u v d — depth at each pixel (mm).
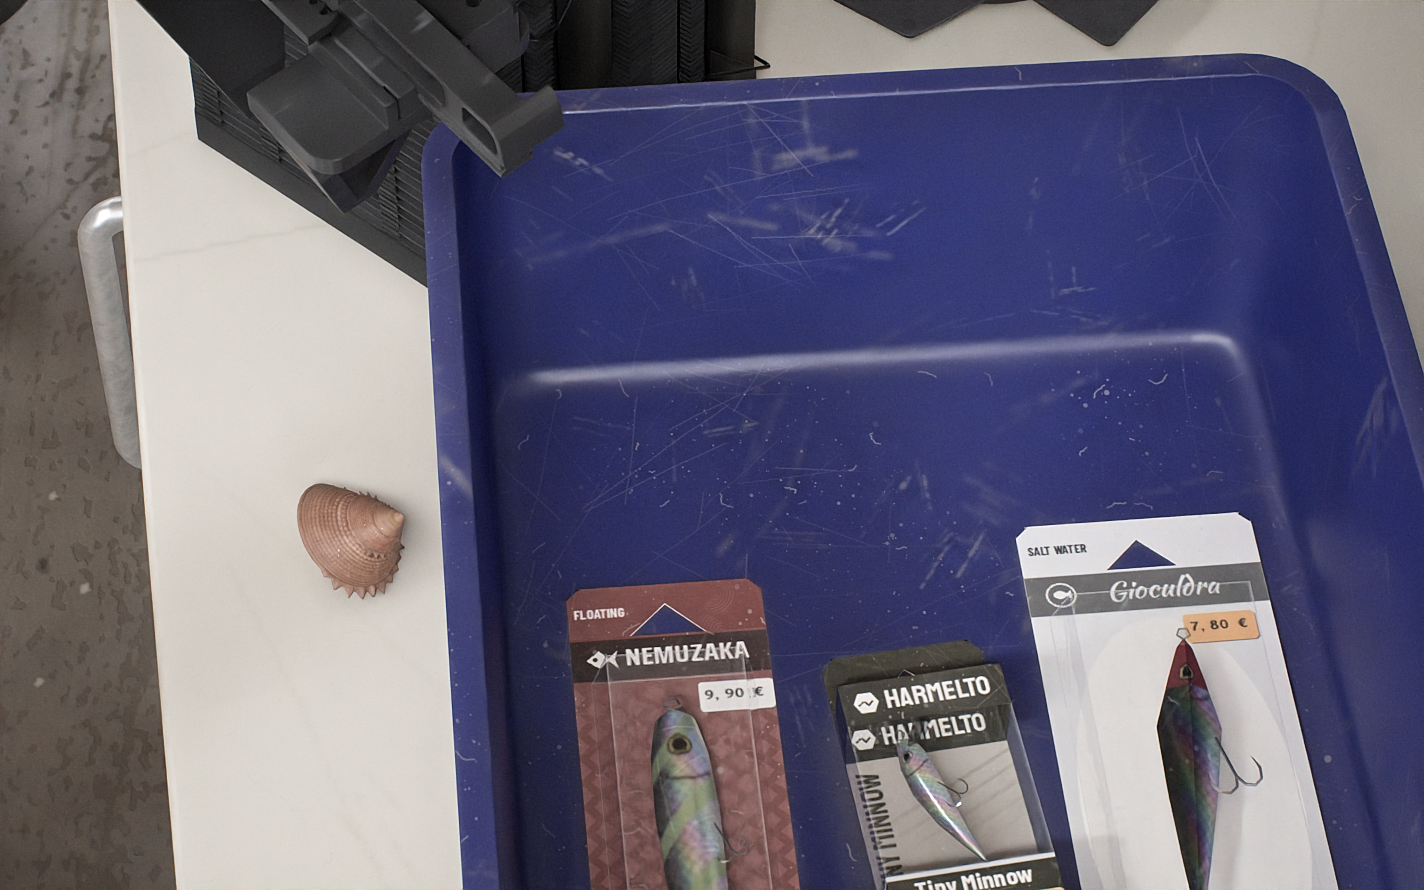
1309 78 1010
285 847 967
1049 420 1065
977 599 1021
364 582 1018
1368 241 968
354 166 845
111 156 2346
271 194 1128
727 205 1029
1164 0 1192
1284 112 1016
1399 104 1161
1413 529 921
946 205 1037
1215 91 1014
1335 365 989
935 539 1035
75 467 2172
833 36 1178
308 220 1121
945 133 1017
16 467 2171
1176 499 1046
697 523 1038
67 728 2044
